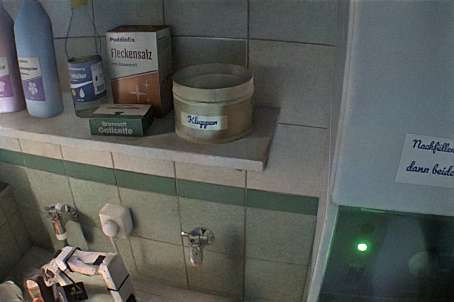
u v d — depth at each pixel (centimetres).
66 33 70.6
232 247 87.2
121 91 63.8
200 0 61.6
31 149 89.2
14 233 102.0
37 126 62.1
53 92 63.2
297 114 67.6
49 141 60.0
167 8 63.6
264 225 81.7
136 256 98.0
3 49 61.3
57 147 86.2
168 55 61.8
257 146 55.3
